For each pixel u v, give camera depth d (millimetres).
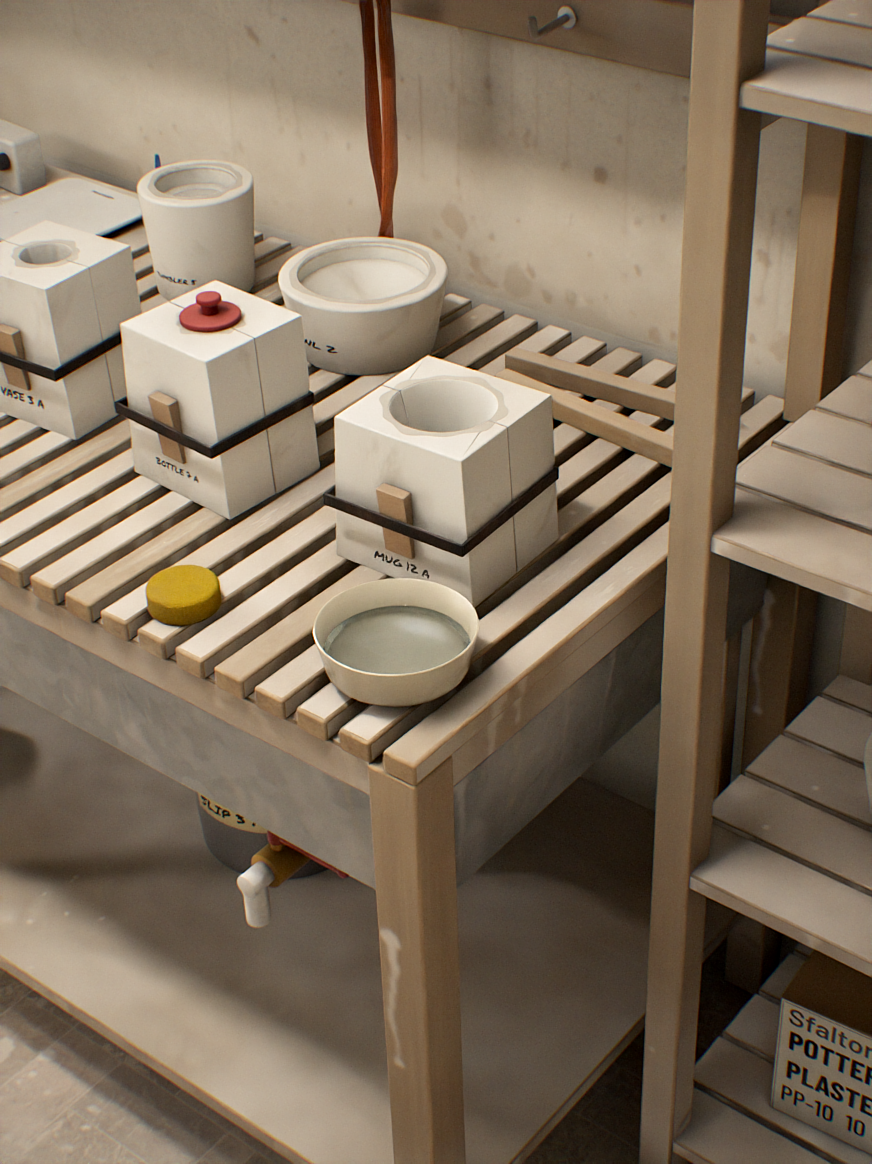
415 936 1571
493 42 1972
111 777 2419
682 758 1678
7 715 2532
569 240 2032
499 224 2085
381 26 1949
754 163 1379
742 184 1375
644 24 1794
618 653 1734
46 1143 2161
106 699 1795
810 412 1697
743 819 1812
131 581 1691
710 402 1468
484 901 2211
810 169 1732
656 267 1974
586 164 1969
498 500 1617
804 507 1569
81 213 2329
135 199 2360
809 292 1796
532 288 2098
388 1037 1675
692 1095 2015
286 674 1563
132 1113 2193
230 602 1664
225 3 2194
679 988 1835
